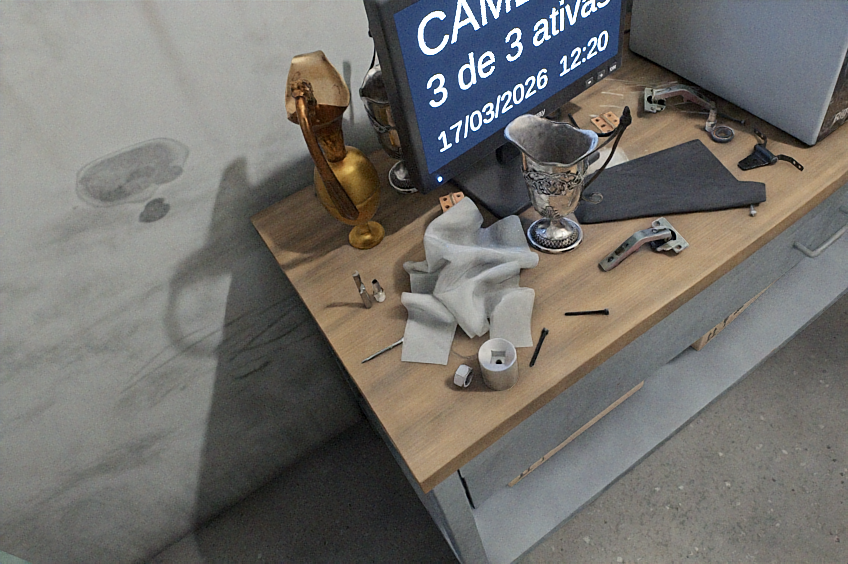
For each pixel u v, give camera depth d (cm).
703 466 139.1
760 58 89.1
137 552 138.8
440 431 69.8
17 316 89.1
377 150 105.0
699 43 97.3
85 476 115.7
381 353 77.8
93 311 96.2
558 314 77.7
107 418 110.6
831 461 135.2
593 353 73.4
